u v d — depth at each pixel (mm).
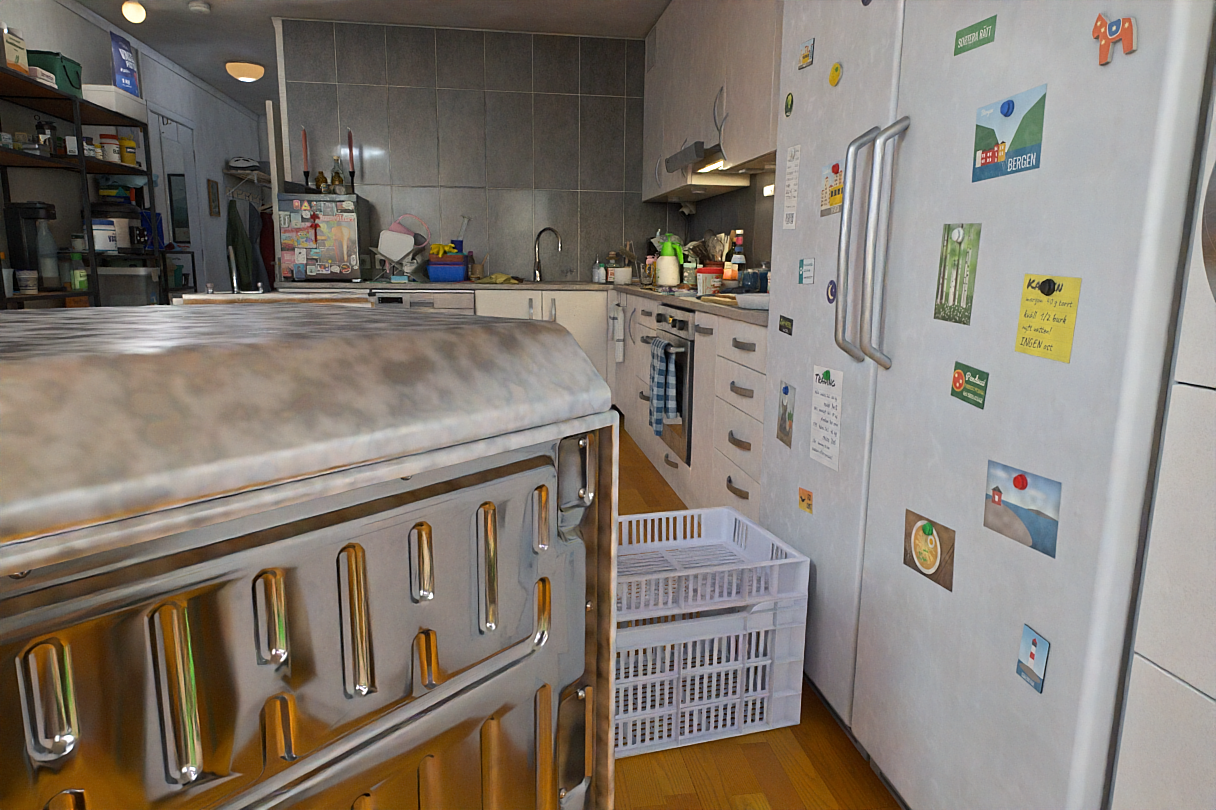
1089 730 970
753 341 2302
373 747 649
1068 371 982
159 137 5684
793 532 1892
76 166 3780
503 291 4684
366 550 619
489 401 705
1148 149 858
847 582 1606
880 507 1464
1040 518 1035
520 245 5231
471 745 740
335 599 602
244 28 5008
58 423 467
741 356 2415
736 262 3445
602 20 4742
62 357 506
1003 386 1106
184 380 535
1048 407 1018
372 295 3526
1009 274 1090
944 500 1256
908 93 1343
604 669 909
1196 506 861
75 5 4526
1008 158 1087
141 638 493
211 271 6688
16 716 445
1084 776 982
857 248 1538
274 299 3323
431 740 699
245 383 563
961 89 1193
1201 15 820
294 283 4472
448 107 5004
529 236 5229
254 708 560
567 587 825
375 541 624
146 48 5456
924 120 1295
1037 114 1029
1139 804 945
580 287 4727
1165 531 901
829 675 1701
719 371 2651
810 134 1753
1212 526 842
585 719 915
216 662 533
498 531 733
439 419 654
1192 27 821
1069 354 979
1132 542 928
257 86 6697
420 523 660
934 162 1268
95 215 4307
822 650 1735
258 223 7700
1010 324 1089
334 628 604
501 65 5007
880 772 1584
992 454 1133
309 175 4951
